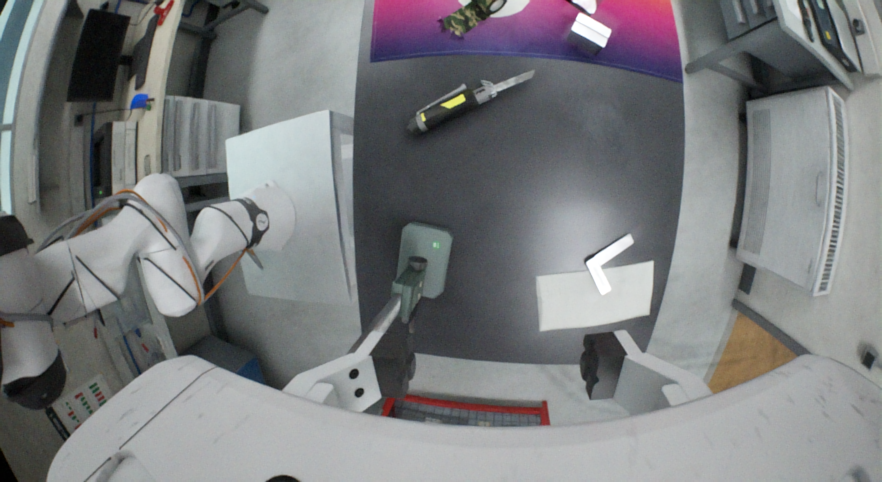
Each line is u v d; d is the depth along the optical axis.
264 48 1.353
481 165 0.471
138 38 0.701
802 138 0.528
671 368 0.057
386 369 0.082
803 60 0.384
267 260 0.689
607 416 1.510
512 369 1.525
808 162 0.514
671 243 0.440
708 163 1.109
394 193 0.504
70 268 0.126
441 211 0.498
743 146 1.031
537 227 0.477
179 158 0.962
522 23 0.405
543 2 0.388
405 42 0.442
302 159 0.611
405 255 0.488
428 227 0.479
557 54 0.408
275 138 0.612
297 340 1.748
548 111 0.434
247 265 0.708
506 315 0.519
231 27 1.350
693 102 1.058
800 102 0.489
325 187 0.615
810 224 0.527
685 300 1.278
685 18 0.941
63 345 0.410
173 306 0.316
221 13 1.334
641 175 0.428
